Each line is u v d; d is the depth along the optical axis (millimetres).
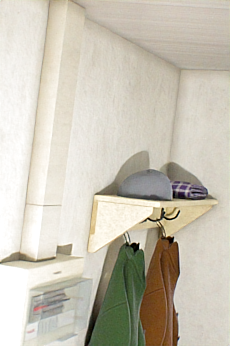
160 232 2600
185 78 2615
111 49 2019
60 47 1641
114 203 1995
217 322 2531
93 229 2018
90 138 1959
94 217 2019
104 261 2157
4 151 1554
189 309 2575
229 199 2530
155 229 2566
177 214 2515
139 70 2238
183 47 2152
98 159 2026
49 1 1659
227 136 2542
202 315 2554
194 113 2596
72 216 1912
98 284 2135
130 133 2230
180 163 2610
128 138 2220
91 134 1962
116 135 2127
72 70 1702
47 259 1697
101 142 2031
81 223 1970
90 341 2032
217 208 2547
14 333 1547
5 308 1559
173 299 2601
